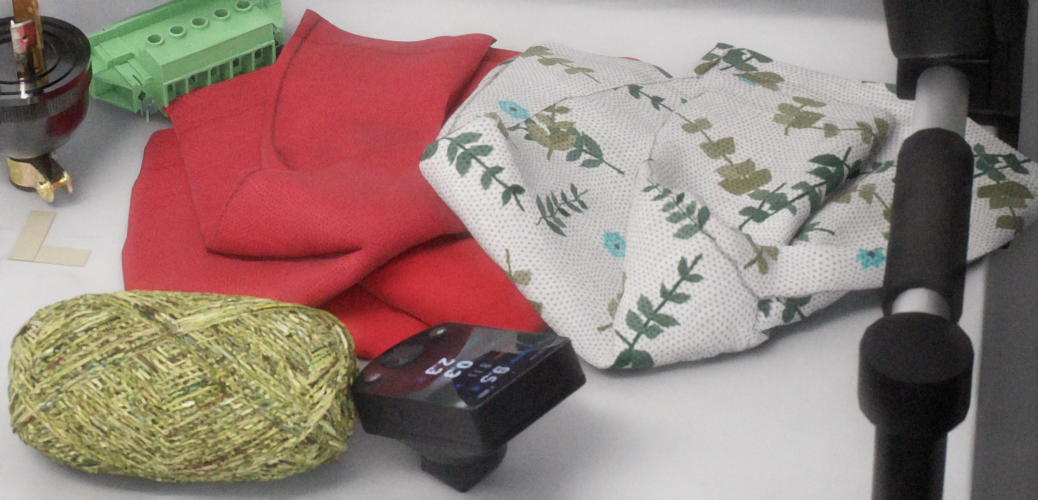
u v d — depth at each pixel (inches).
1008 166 45.81
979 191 45.33
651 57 48.80
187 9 49.00
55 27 46.43
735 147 45.34
